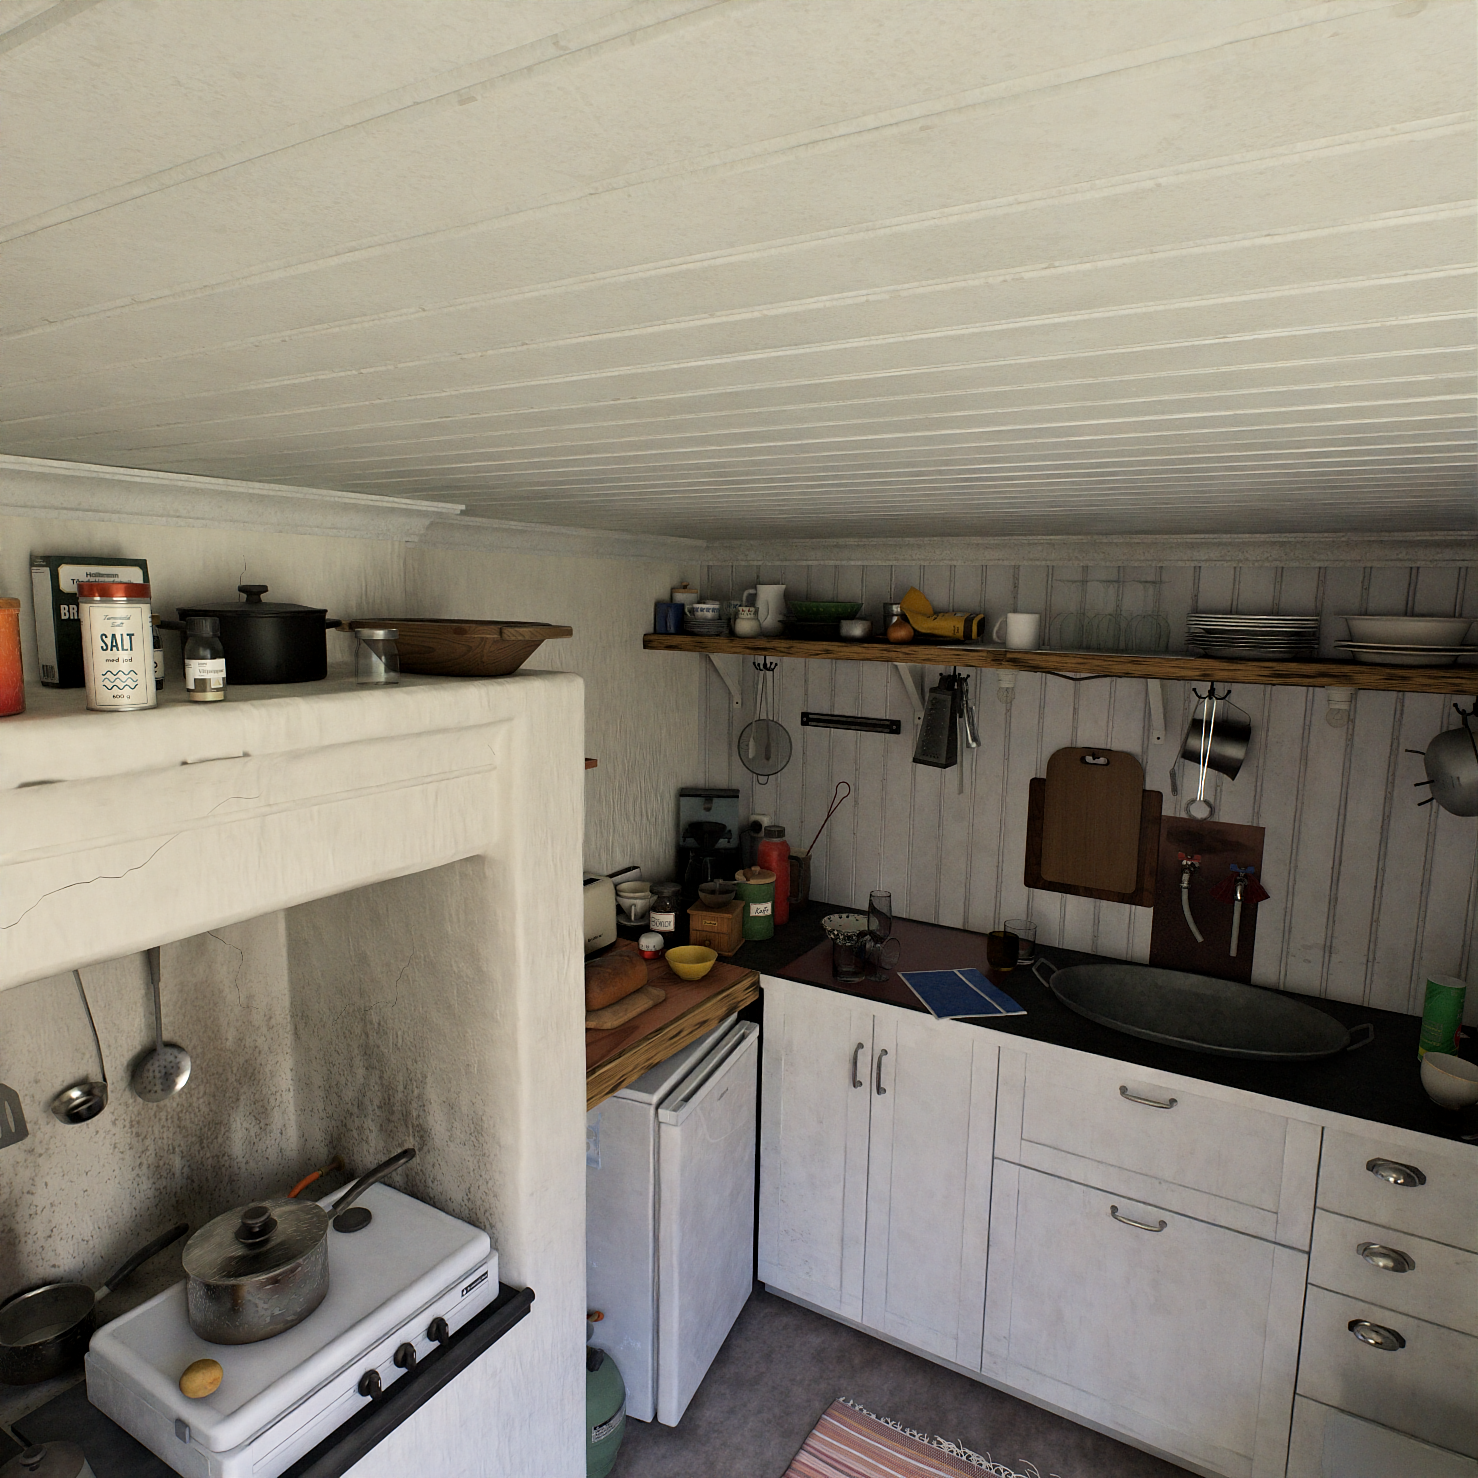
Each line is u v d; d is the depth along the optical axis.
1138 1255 2.108
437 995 1.795
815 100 0.322
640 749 2.987
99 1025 1.717
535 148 0.361
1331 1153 1.890
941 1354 2.367
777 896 2.841
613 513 2.065
